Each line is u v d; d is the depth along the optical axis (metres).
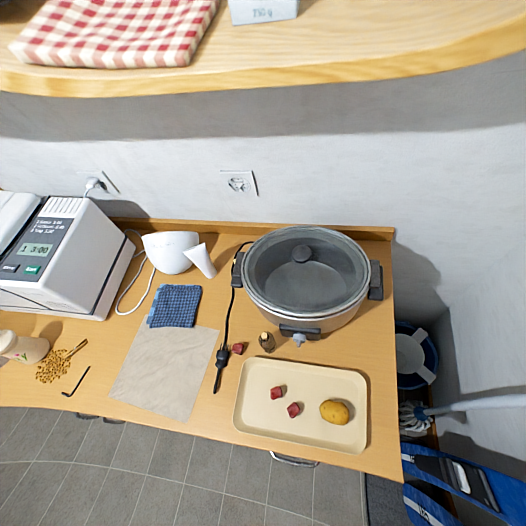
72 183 0.934
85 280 0.814
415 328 1.369
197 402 0.754
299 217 0.891
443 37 0.272
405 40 0.282
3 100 0.716
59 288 0.736
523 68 0.500
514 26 0.263
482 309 0.986
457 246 0.889
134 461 1.522
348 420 0.654
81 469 1.553
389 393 0.696
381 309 0.795
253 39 0.333
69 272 0.762
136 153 0.775
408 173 0.687
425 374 1.254
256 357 0.763
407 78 0.514
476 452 1.026
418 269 1.035
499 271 0.907
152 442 1.550
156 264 0.877
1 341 0.782
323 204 0.824
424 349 1.386
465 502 1.140
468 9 0.279
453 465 0.860
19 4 0.432
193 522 1.372
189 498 1.411
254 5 0.336
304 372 0.745
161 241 0.844
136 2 0.403
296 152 0.687
